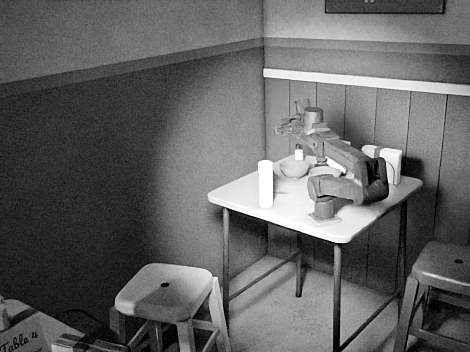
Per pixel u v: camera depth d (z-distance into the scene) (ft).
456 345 6.217
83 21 5.717
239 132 8.335
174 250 7.635
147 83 6.611
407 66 7.090
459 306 7.663
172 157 7.228
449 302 7.102
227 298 6.851
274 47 8.306
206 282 6.158
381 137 7.605
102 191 6.371
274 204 5.975
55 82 5.585
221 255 8.587
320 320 7.792
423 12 6.715
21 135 5.392
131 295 5.931
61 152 5.808
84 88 5.886
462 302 6.999
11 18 5.081
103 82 6.075
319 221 5.417
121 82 6.282
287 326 7.687
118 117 6.348
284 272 9.103
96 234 6.425
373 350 7.126
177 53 6.925
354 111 7.745
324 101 8.005
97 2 5.811
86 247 6.340
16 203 5.494
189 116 7.342
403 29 6.976
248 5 7.911
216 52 7.534
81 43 5.749
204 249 8.196
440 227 7.467
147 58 6.532
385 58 7.245
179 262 7.776
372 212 5.675
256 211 5.833
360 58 7.471
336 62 7.721
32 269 5.801
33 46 5.315
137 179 6.789
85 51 5.809
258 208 5.887
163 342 7.451
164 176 7.175
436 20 6.684
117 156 6.452
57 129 5.713
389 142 7.552
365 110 7.631
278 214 5.717
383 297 8.287
